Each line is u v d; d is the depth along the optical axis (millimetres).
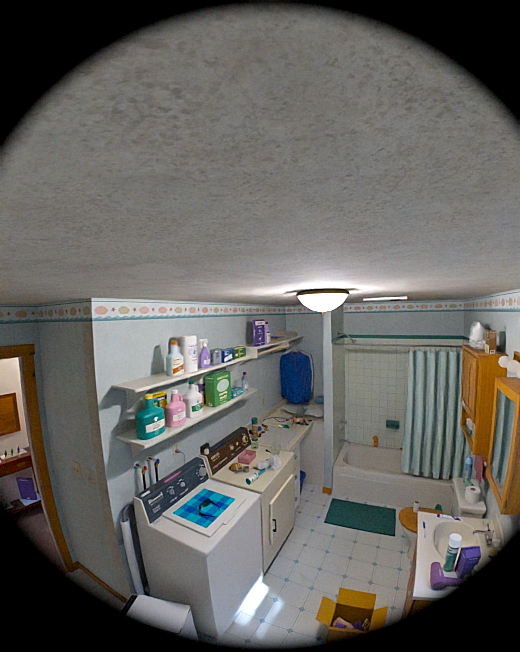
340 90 145
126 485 1852
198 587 1568
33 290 1093
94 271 729
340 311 3826
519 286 1419
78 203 285
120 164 216
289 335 3921
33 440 1966
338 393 3670
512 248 526
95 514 1837
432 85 134
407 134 185
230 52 118
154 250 529
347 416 4056
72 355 1811
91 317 1679
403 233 447
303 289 1505
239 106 159
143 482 1909
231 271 819
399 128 178
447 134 180
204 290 1425
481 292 1956
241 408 3238
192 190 277
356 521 2892
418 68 122
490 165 216
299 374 4037
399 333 3701
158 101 149
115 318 1824
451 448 2809
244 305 3303
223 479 2319
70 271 705
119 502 1790
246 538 1923
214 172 242
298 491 3131
